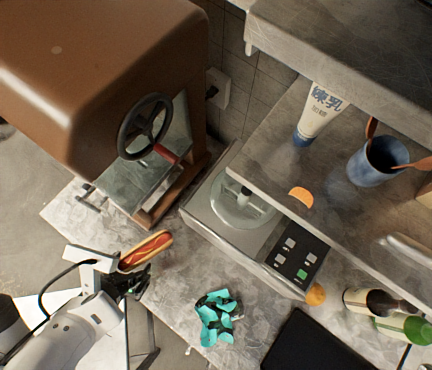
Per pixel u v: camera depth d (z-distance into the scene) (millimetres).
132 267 654
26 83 378
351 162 457
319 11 208
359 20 206
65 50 398
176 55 457
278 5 209
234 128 961
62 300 1025
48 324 455
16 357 398
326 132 518
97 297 460
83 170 434
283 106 534
